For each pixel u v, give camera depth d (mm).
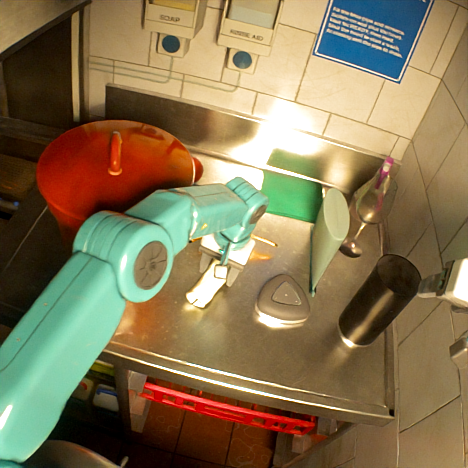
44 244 889
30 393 352
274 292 874
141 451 1415
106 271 425
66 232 708
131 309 824
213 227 604
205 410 1102
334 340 856
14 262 840
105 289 420
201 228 573
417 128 1036
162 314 830
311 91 1033
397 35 868
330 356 828
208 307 861
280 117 1107
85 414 1436
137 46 1029
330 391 773
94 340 420
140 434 1461
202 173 1085
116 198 646
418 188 952
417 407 673
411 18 827
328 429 951
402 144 1079
